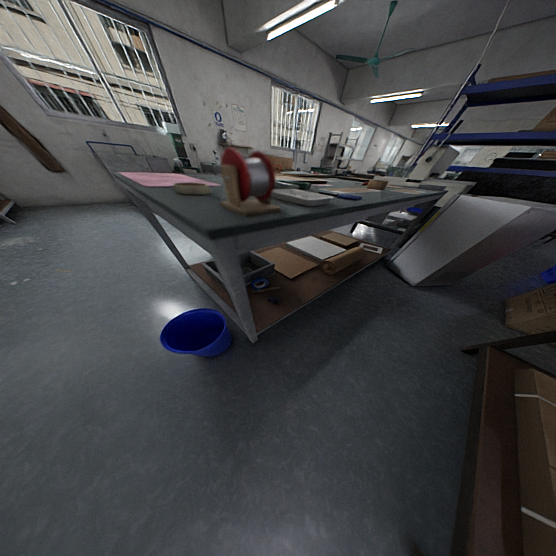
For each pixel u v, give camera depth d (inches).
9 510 16.84
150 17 75.79
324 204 16.53
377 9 89.09
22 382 25.77
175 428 22.76
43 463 19.45
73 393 25.11
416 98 189.36
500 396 24.35
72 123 83.11
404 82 128.26
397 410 26.39
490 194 74.16
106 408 23.96
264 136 142.17
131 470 19.51
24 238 63.24
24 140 76.42
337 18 96.63
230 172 9.49
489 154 282.93
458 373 32.13
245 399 26.10
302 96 139.62
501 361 29.12
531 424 20.64
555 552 13.26
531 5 80.24
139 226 81.59
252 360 31.25
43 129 79.60
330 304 45.54
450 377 31.37
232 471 20.01
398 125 224.83
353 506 18.58
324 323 39.88
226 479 19.48
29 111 74.58
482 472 17.88
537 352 37.53
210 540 16.31
